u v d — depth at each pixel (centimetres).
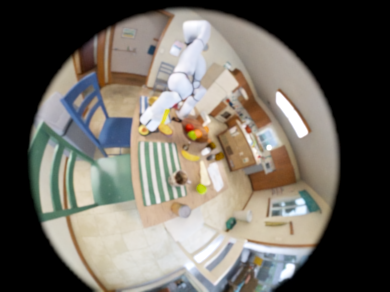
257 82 131.4
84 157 31.0
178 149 54.5
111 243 46.5
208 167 64.2
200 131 63.4
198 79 35.5
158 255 67.0
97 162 44.1
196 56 13.5
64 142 13.7
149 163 40.9
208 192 55.3
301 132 61.9
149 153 42.7
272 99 125.8
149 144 44.4
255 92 208.3
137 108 47.9
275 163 212.2
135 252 55.9
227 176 207.6
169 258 70.6
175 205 34.7
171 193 41.5
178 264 70.0
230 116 302.7
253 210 168.1
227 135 230.5
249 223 127.4
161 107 27.9
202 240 106.7
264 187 246.4
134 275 34.7
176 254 77.9
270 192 203.0
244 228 120.4
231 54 82.8
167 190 41.0
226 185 69.9
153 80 152.0
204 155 66.7
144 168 38.6
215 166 68.6
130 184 54.9
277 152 201.3
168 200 39.3
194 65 16.1
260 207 161.6
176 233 57.6
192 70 17.4
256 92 205.9
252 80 149.3
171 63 115.1
